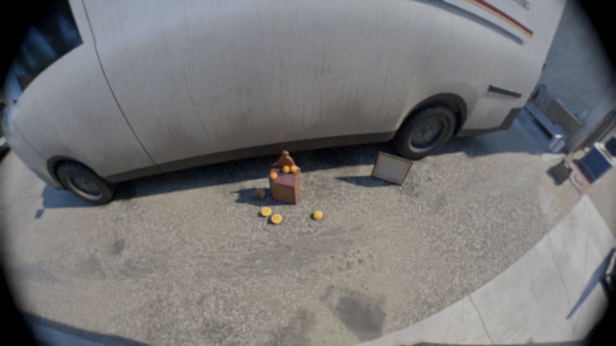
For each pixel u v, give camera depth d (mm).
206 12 705
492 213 1618
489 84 1280
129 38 643
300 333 1087
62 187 1176
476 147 2238
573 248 1217
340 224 1583
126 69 747
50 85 556
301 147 1582
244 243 1462
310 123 1389
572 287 946
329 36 934
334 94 1232
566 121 2362
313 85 1157
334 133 1507
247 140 1393
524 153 2282
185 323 1042
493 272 1249
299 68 1054
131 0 522
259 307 1182
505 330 915
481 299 1125
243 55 926
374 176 1856
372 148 2102
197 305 1139
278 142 1472
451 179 1881
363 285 1292
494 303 1080
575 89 1941
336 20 868
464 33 935
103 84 738
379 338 1052
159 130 1119
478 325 999
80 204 1515
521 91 1362
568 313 803
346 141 1619
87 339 734
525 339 812
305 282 1306
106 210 1515
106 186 1371
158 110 1011
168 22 674
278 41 910
